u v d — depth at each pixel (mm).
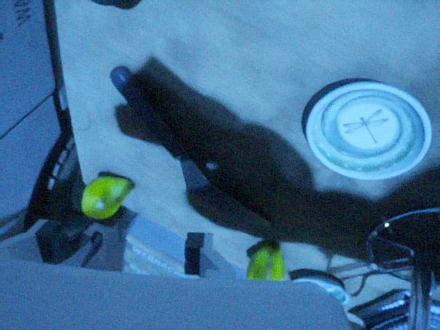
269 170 330
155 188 460
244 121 293
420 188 265
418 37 177
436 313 375
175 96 303
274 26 213
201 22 232
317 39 208
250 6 208
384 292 430
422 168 249
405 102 198
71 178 1070
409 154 226
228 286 109
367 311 468
